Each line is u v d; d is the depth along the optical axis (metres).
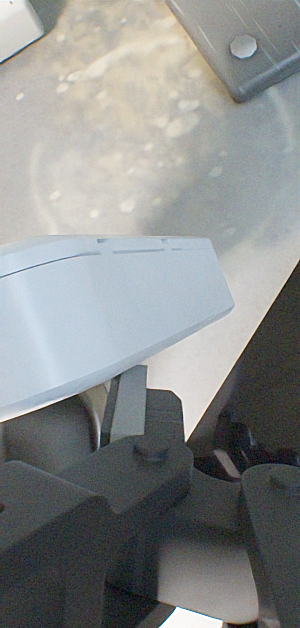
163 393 0.128
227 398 0.235
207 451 0.233
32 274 0.106
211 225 0.287
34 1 0.327
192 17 0.295
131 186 0.298
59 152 0.308
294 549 0.071
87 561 0.071
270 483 0.085
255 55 0.285
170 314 0.147
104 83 0.311
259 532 0.074
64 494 0.069
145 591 0.090
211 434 0.234
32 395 0.105
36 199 0.305
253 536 0.075
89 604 0.074
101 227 0.296
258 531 0.074
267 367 0.235
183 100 0.301
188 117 0.299
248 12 0.290
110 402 0.111
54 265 0.108
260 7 0.289
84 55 0.316
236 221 0.285
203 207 0.289
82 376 0.107
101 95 0.310
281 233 0.280
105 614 0.087
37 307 0.106
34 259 0.107
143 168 0.298
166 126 0.300
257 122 0.292
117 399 0.112
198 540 0.085
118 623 0.085
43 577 0.070
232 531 0.083
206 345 0.277
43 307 0.106
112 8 0.318
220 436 0.233
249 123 0.293
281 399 0.232
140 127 0.302
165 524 0.086
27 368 0.105
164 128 0.300
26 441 0.228
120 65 0.311
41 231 0.302
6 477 0.071
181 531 0.086
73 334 0.108
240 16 0.290
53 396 0.106
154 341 0.132
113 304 0.119
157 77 0.306
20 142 0.313
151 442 0.091
